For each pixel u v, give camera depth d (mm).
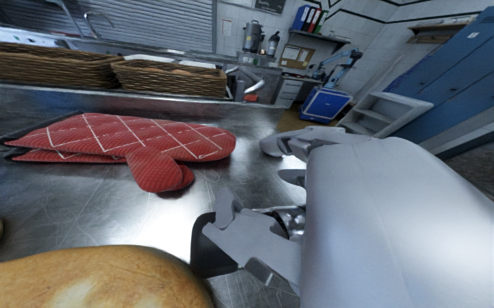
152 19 1891
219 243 61
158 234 149
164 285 97
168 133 240
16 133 187
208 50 2280
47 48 413
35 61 302
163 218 163
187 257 137
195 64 706
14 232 134
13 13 1680
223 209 84
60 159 195
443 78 1455
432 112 1533
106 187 185
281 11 2025
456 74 1378
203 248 101
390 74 2309
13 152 186
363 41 2538
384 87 2392
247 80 2197
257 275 53
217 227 75
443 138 1623
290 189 226
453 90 1398
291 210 144
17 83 314
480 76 1257
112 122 244
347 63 2139
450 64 1410
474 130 1563
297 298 124
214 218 125
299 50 2496
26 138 187
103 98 270
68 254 103
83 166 207
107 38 1982
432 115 1534
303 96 3379
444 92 1452
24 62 299
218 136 255
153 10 1823
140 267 104
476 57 1273
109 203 169
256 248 53
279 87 2525
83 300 86
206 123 363
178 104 304
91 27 1822
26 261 96
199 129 266
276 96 2647
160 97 292
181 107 312
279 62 2620
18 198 159
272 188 223
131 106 292
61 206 158
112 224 151
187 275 108
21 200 158
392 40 2271
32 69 312
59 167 199
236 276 131
